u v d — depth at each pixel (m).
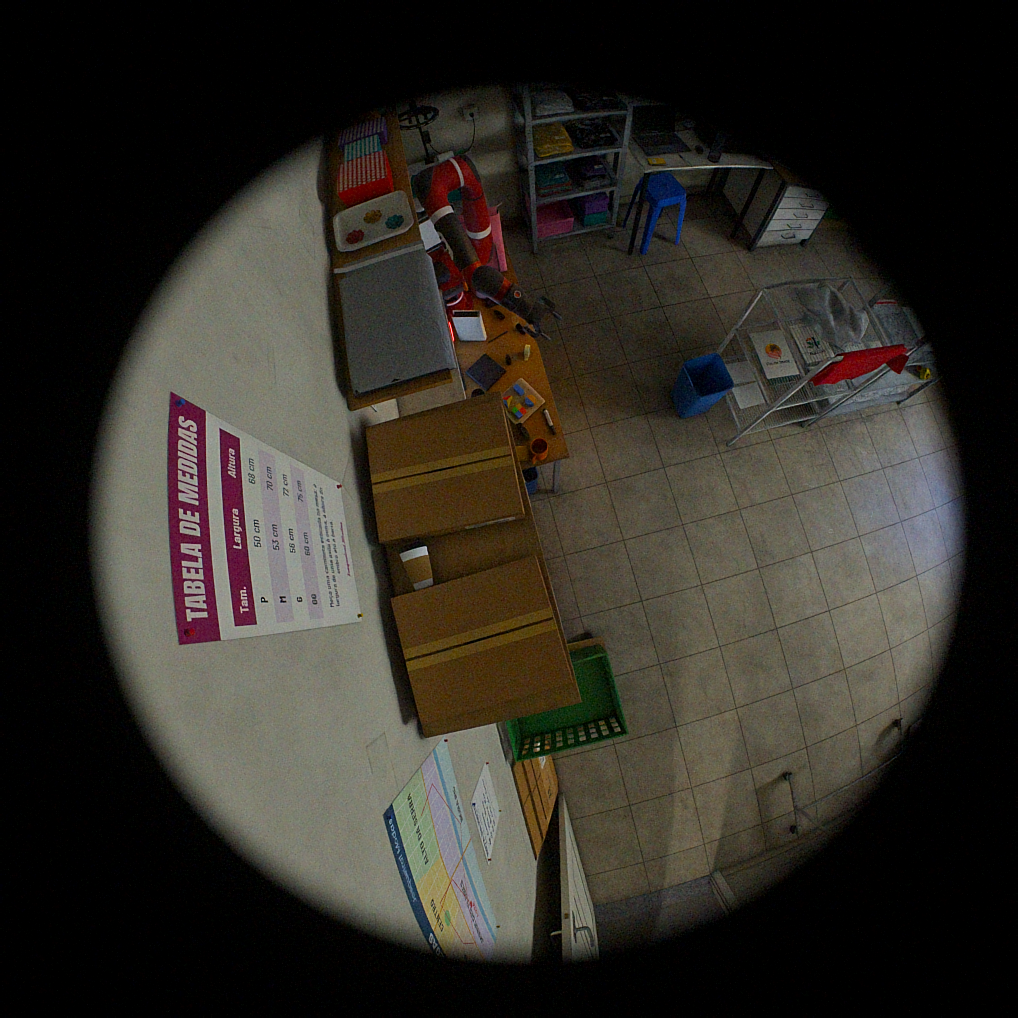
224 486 0.470
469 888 0.844
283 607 0.533
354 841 0.516
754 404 2.357
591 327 2.732
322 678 0.579
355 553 0.809
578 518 2.506
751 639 2.315
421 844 0.706
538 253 2.872
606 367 2.672
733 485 2.483
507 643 0.824
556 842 2.178
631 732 2.268
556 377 2.681
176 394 0.409
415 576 0.876
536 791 1.859
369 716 0.683
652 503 2.494
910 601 2.274
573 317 2.754
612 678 1.673
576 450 2.583
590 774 2.240
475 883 0.891
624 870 2.121
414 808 0.731
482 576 0.851
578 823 2.192
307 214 0.912
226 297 0.535
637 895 2.084
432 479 0.895
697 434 2.554
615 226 2.883
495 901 0.979
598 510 2.507
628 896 2.087
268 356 0.637
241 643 0.436
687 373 2.250
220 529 0.447
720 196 2.899
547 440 1.788
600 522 2.493
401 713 0.815
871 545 2.358
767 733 2.211
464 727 0.865
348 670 0.661
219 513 0.451
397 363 0.913
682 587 2.395
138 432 0.345
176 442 0.400
